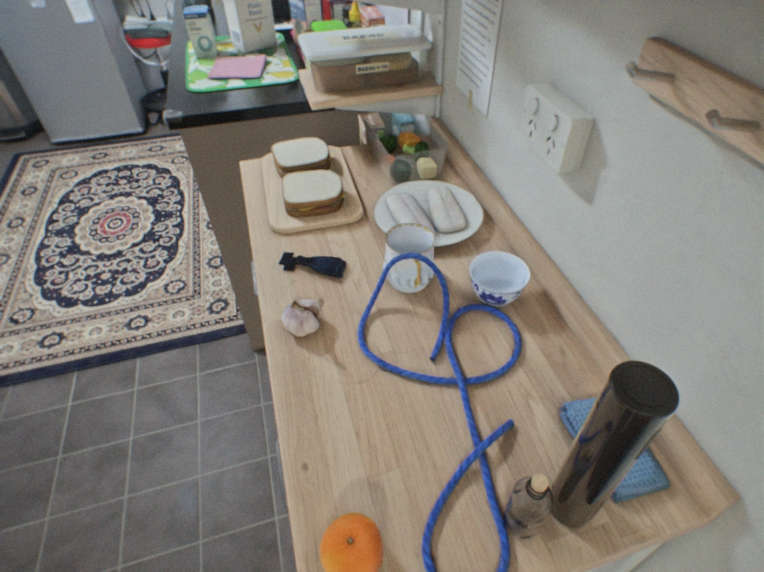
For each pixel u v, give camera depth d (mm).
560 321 723
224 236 1401
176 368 1710
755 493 480
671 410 357
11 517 1348
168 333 1811
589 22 570
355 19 1254
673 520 522
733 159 430
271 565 1271
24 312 1876
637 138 534
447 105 1039
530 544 503
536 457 571
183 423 1559
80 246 2158
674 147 489
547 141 645
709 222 467
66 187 2485
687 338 524
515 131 786
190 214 2337
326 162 966
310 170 960
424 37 1013
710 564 561
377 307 738
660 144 505
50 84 2560
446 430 594
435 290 766
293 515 521
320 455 569
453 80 981
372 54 962
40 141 2834
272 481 1429
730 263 454
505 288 760
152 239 2200
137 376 1685
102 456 1476
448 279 784
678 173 491
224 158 1243
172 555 1285
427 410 613
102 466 1454
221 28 1584
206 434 1532
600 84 573
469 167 947
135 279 2015
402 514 523
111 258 2105
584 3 571
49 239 2189
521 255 813
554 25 633
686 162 479
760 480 472
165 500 1386
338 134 1294
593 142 607
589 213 644
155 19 2765
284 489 649
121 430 1538
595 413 401
